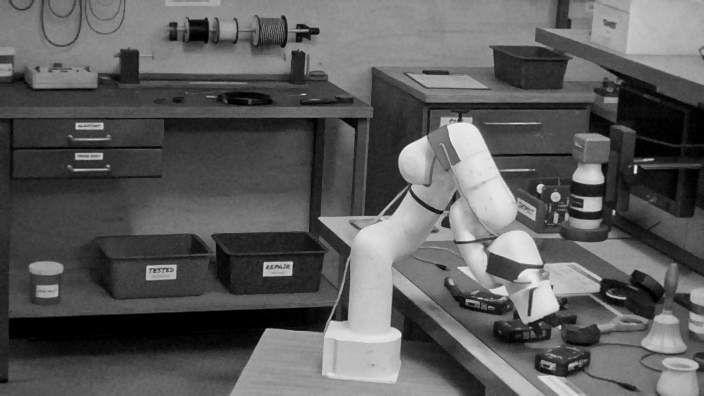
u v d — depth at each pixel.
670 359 2.837
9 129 5.122
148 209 5.861
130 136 5.216
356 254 3.096
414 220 3.167
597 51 3.615
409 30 5.984
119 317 5.921
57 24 5.588
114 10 5.632
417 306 3.268
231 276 5.574
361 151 5.478
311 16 5.840
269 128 5.919
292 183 5.994
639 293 3.327
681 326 3.219
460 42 6.052
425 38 6.009
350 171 6.049
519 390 2.817
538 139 5.597
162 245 5.721
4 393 5.227
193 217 5.916
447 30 6.027
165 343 5.793
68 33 5.606
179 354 5.686
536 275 2.916
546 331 3.080
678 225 3.817
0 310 5.251
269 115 5.326
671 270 3.036
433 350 3.317
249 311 6.061
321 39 5.871
